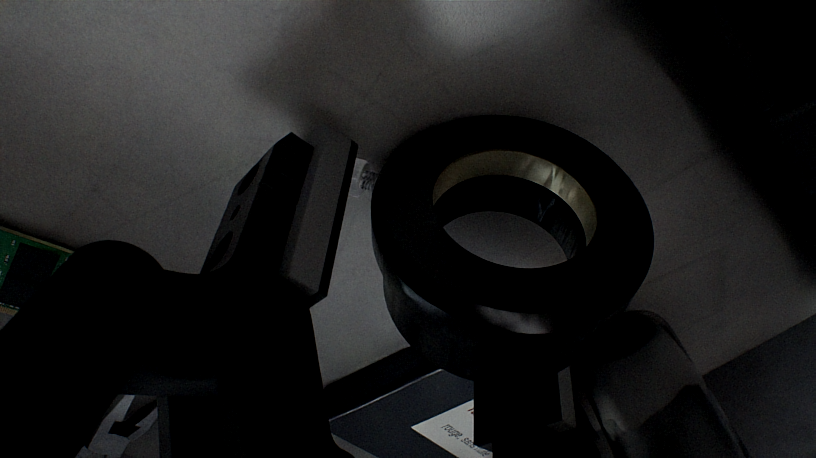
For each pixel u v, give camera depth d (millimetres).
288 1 98
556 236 125
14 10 88
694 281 192
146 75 102
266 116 113
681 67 126
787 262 198
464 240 152
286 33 102
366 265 151
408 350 179
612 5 111
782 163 115
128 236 127
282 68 107
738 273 195
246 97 109
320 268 80
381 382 177
